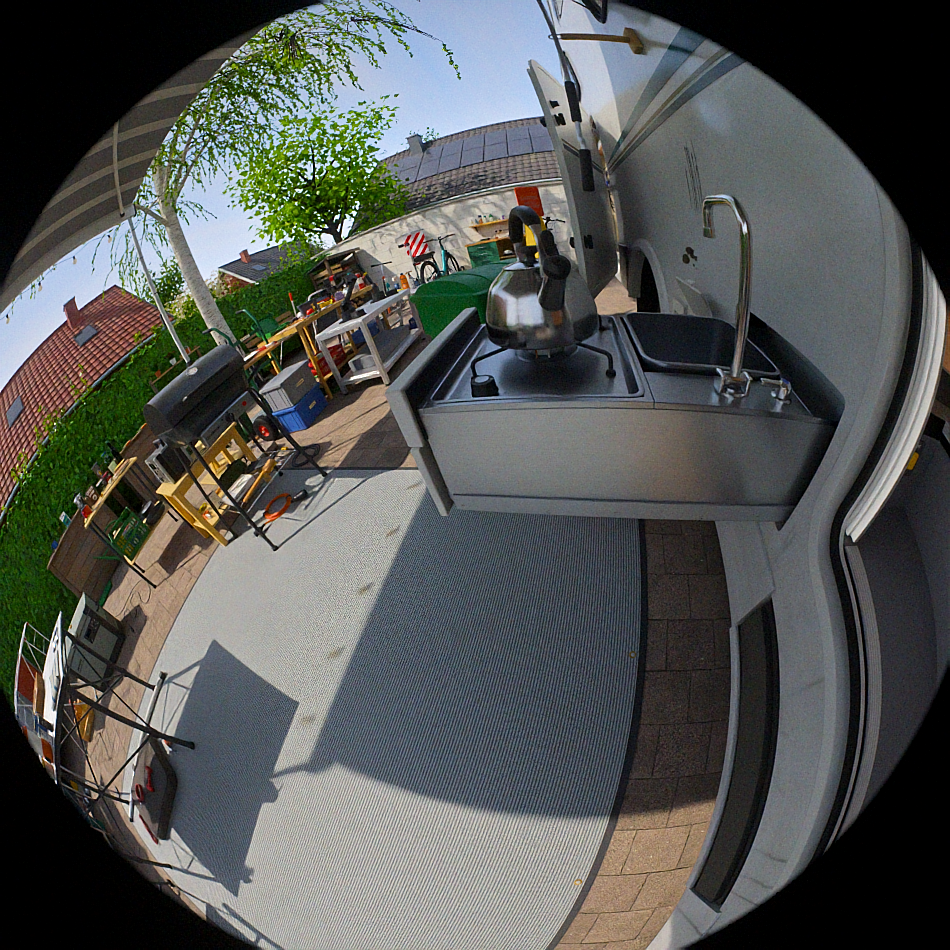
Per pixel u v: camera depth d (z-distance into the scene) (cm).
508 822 48.7
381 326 310.3
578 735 63.2
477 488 50.3
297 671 92.7
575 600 92.3
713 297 51.9
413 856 42.4
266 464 149.7
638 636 78.0
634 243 113.4
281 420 229.0
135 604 138.1
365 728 75.4
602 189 119.0
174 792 43.1
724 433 30.0
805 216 11.2
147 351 247.9
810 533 25.7
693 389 31.0
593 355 45.9
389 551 124.5
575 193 84.4
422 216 465.6
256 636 106.3
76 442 161.8
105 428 203.5
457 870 38.1
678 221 56.3
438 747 68.6
